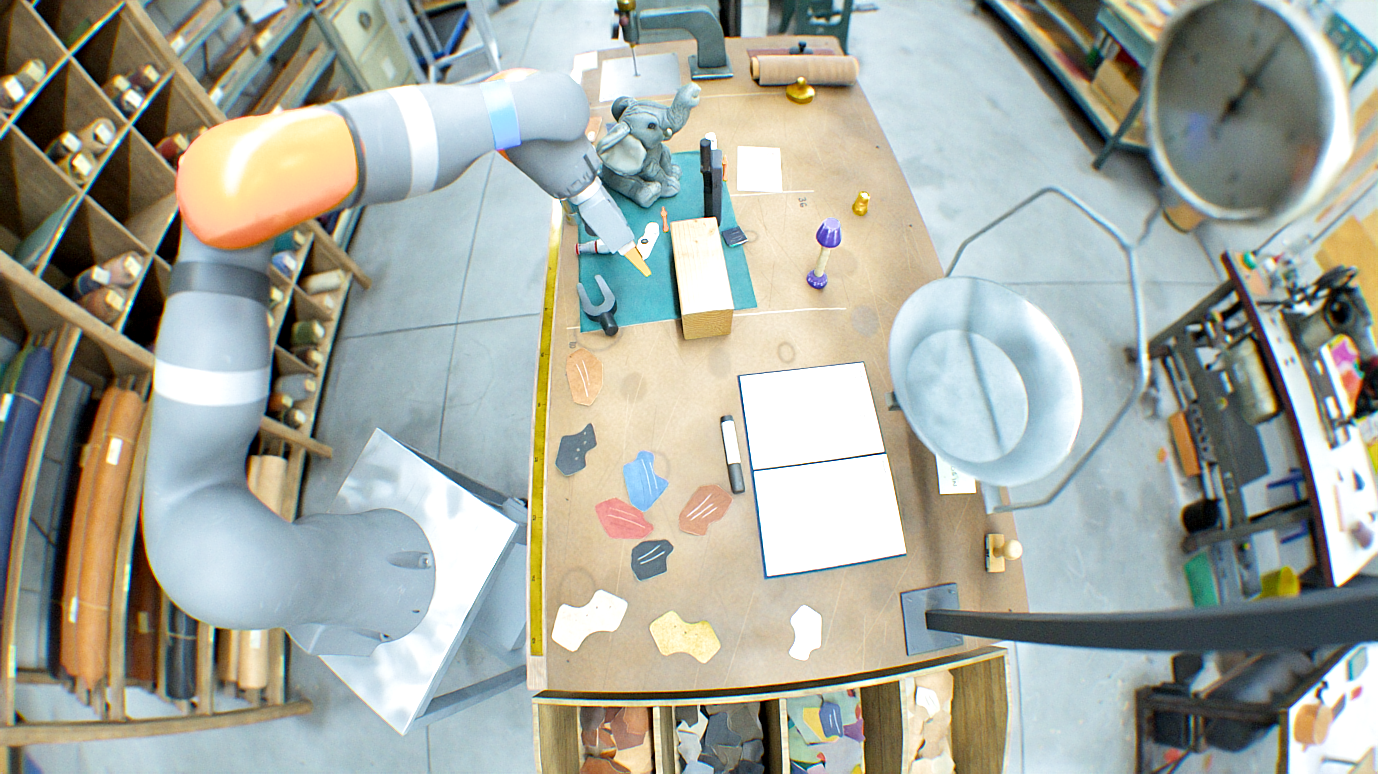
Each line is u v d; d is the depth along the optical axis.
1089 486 1.472
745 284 0.916
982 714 0.723
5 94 0.346
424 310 2.017
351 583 0.562
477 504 0.784
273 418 1.593
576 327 0.906
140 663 0.871
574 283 0.949
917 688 0.825
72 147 0.619
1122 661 1.182
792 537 0.710
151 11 0.981
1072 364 0.489
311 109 0.356
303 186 0.351
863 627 0.656
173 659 0.881
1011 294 0.535
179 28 1.100
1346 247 0.881
